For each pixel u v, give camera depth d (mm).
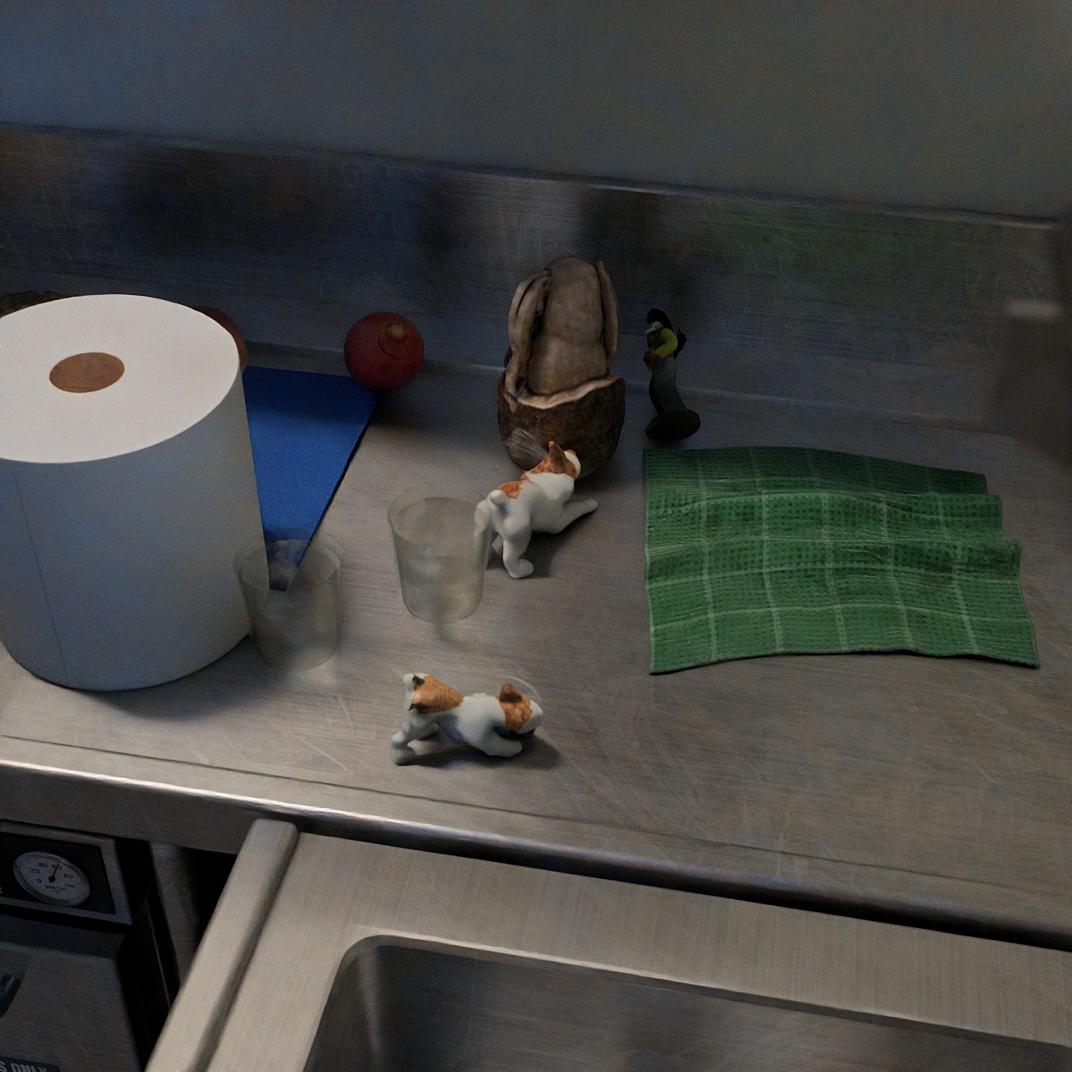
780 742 1078
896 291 1401
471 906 965
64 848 1177
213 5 1379
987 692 1120
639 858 981
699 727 1088
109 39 1417
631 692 1115
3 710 1093
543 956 937
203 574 1079
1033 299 1381
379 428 1371
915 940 949
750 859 981
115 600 1054
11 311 1353
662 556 1215
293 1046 886
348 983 945
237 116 1440
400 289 1494
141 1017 1278
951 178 1351
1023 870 993
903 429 1380
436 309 1500
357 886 976
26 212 1519
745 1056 949
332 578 1210
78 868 1181
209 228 1492
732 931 953
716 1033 942
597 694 1113
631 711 1100
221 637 1123
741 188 1392
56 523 1009
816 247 1389
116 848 1172
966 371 1434
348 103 1412
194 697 1105
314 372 1441
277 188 1452
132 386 1041
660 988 927
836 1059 935
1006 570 1218
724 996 921
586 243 1428
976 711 1104
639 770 1056
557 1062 987
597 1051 973
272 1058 880
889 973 930
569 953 938
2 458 981
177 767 1036
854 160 1357
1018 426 303
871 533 1259
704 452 1344
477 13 1340
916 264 1381
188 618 1090
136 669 1096
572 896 972
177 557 1054
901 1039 913
